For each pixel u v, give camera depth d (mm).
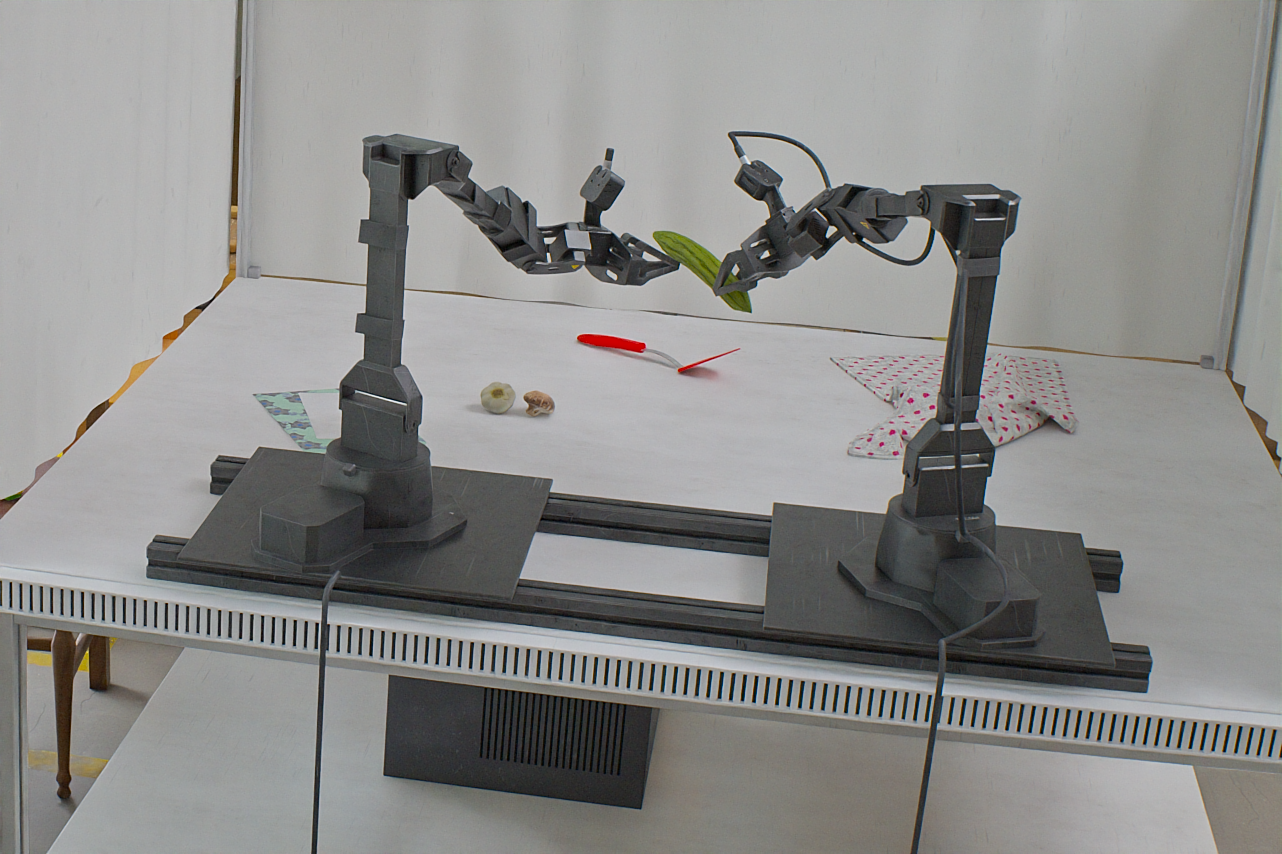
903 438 3043
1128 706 2281
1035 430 3126
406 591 2499
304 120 3739
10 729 2669
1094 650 2302
